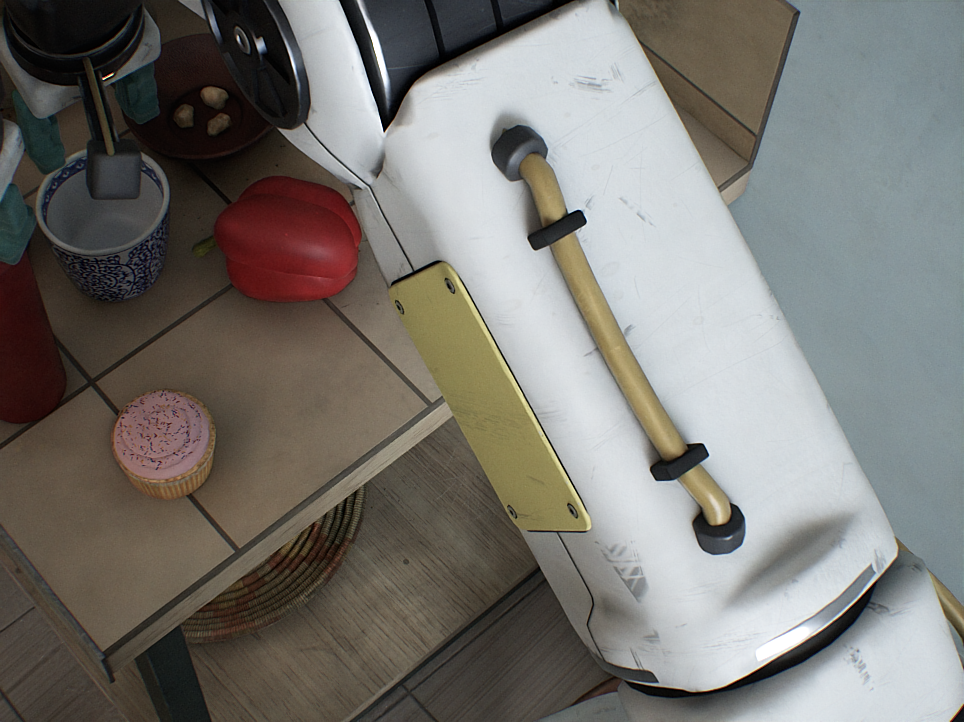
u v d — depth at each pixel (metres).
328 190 0.966
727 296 0.381
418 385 0.966
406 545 1.476
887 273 1.035
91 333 0.972
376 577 1.456
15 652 1.597
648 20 1.066
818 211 1.056
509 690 1.613
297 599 1.398
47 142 0.809
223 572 0.904
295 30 0.360
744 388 0.380
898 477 1.163
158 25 1.113
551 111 0.370
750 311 0.383
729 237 0.384
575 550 0.393
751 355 0.382
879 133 0.960
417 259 0.386
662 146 0.379
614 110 0.375
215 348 0.972
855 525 0.385
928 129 0.922
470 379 0.393
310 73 0.366
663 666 0.379
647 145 0.378
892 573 0.399
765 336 0.384
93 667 1.390
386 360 0.975
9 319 0.842
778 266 1.130
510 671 1.624
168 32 1.110
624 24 0.383
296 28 0.360
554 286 0.365
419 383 0.967
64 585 0.881
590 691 1.276
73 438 0.932
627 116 0.377
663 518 0.369
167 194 0.948
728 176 1.068
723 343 0.379
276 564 1.447
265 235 0.934
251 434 0.941
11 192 0.709
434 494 1.506
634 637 0.381
